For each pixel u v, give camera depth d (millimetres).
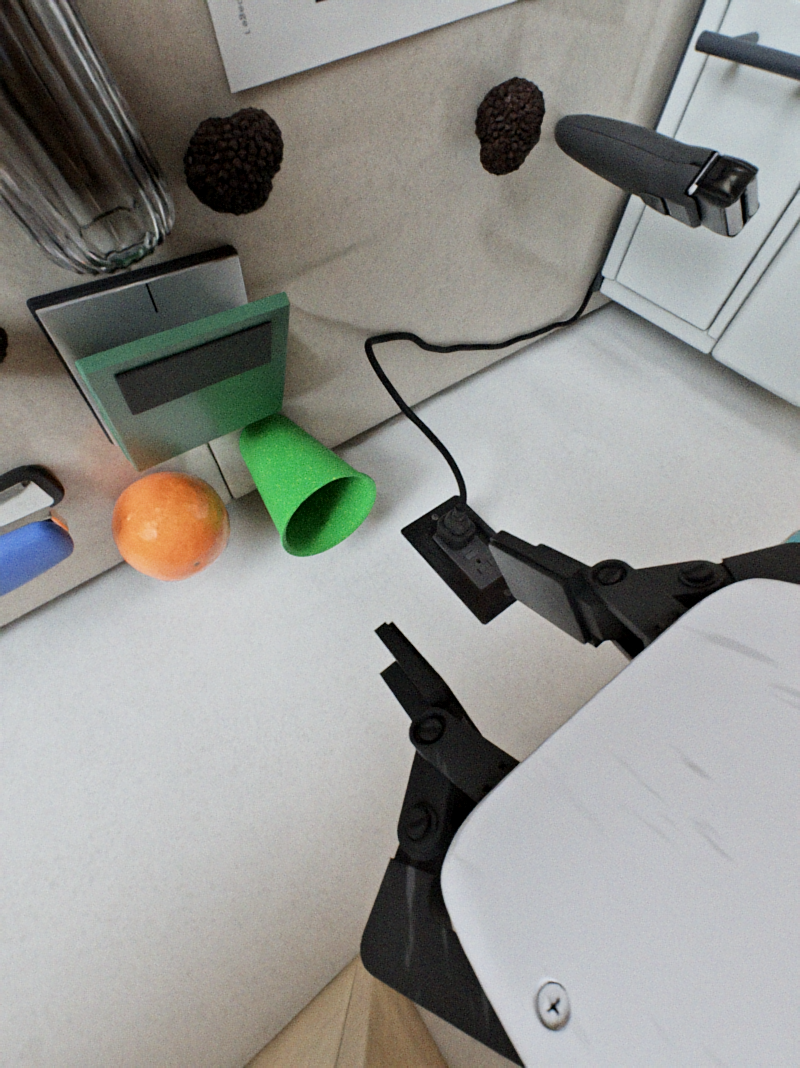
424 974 91
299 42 236
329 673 379
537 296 515
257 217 282
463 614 407
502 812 92
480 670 382
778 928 62
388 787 336
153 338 216
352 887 305
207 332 227
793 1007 56
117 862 311
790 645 89
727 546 446
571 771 91
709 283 456
